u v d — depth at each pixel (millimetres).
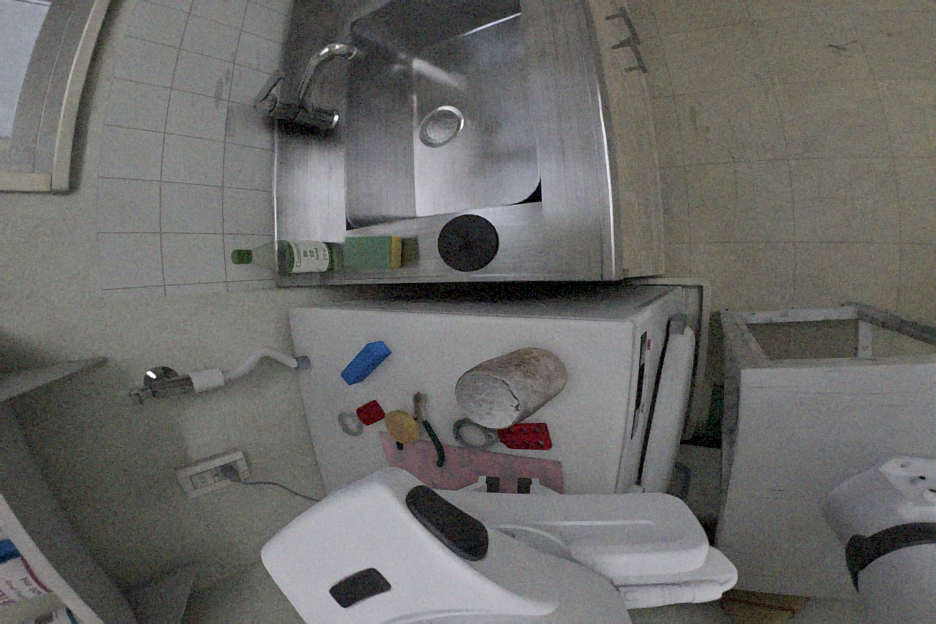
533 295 711
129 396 385
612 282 1117
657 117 981
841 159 720
